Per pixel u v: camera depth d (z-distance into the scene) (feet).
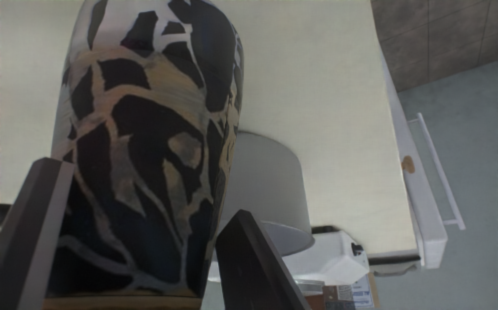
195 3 0.378
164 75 0.319
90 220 0.257
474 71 4.299
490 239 3.406
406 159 1.547
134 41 0.324
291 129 0.690
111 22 0.336
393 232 1.628
